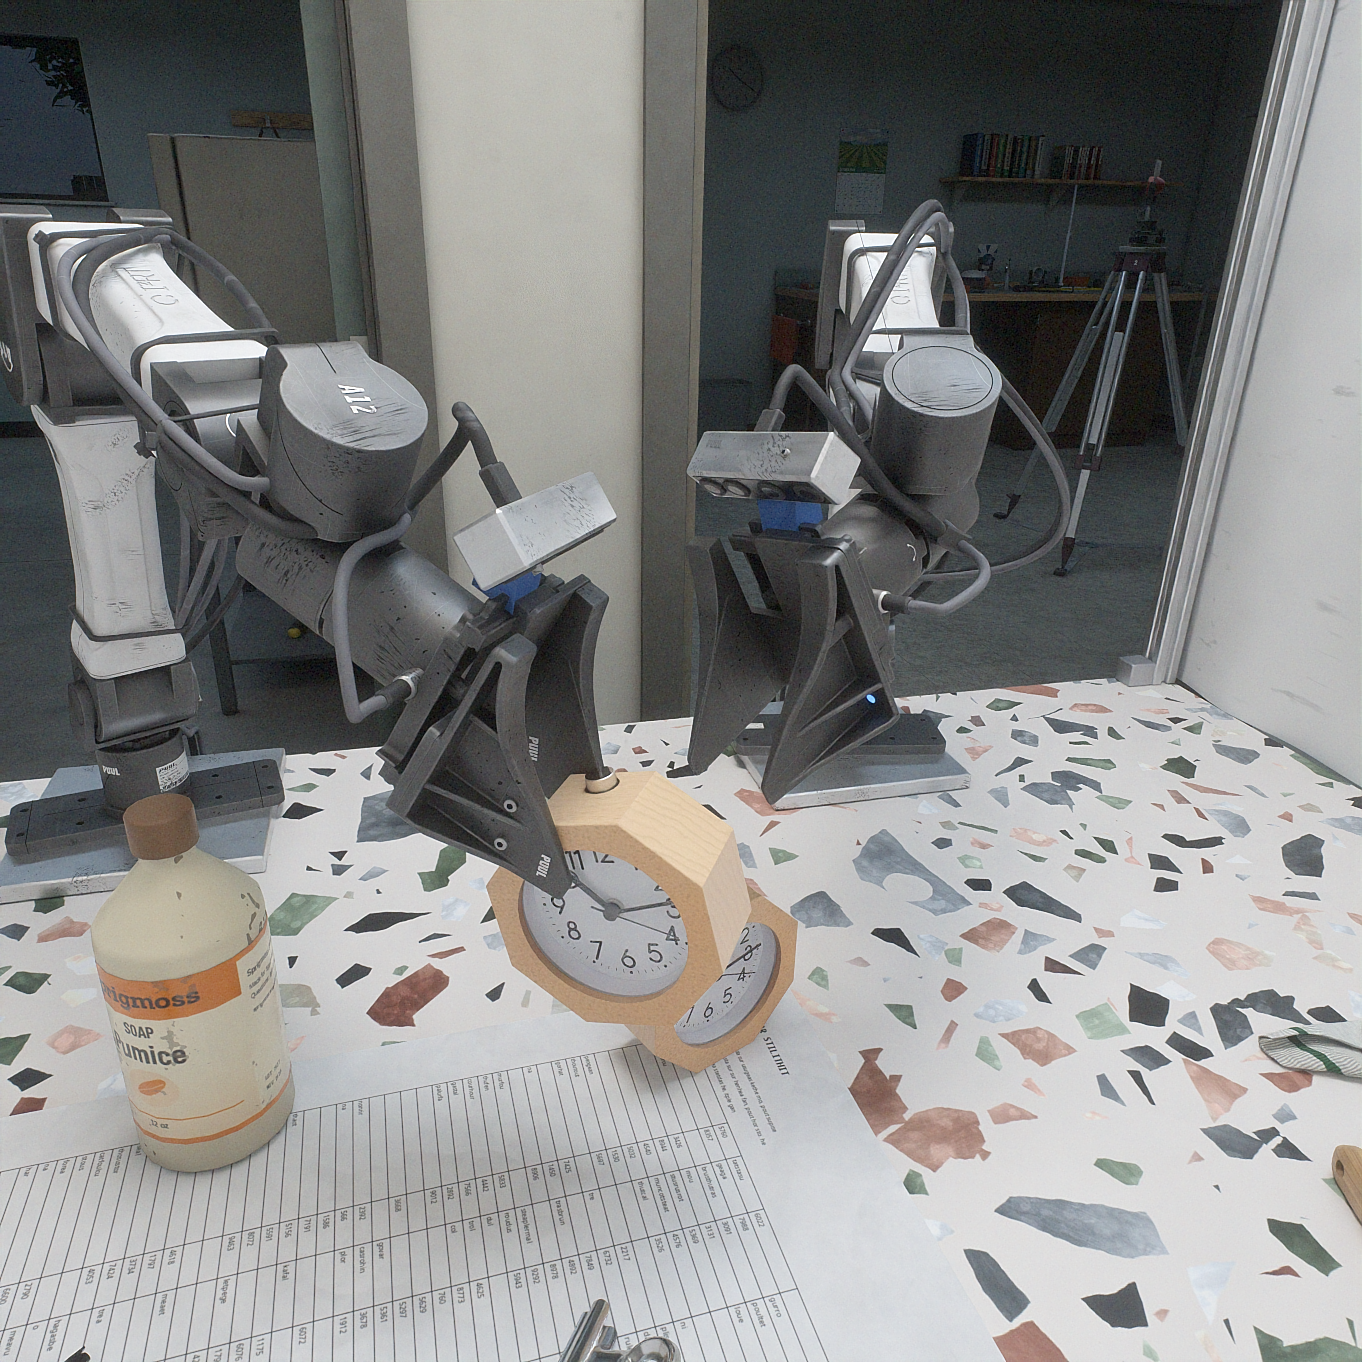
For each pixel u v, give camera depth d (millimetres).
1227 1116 603
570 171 1202
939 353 518
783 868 826
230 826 841
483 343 1250
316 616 456
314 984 691
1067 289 6054
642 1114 594
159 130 6158
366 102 1114
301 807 899
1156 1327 486
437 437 1265
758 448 498
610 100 1184
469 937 739
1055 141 6284
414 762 436
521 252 1222
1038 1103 608
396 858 829
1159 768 995
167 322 521
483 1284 498
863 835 874
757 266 6120
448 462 461
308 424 394
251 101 6216
